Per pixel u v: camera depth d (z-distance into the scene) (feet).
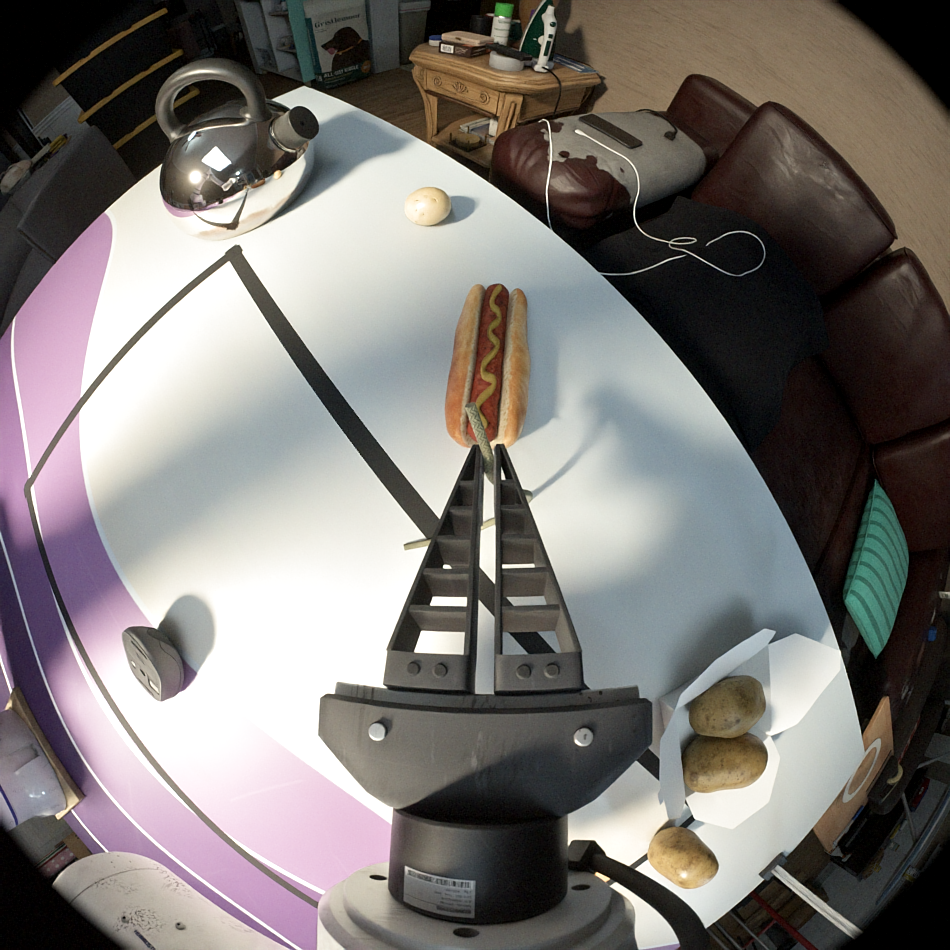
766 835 0.832
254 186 0.802
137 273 0.929
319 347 0.966
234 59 4.685
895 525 1.801
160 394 0.882
